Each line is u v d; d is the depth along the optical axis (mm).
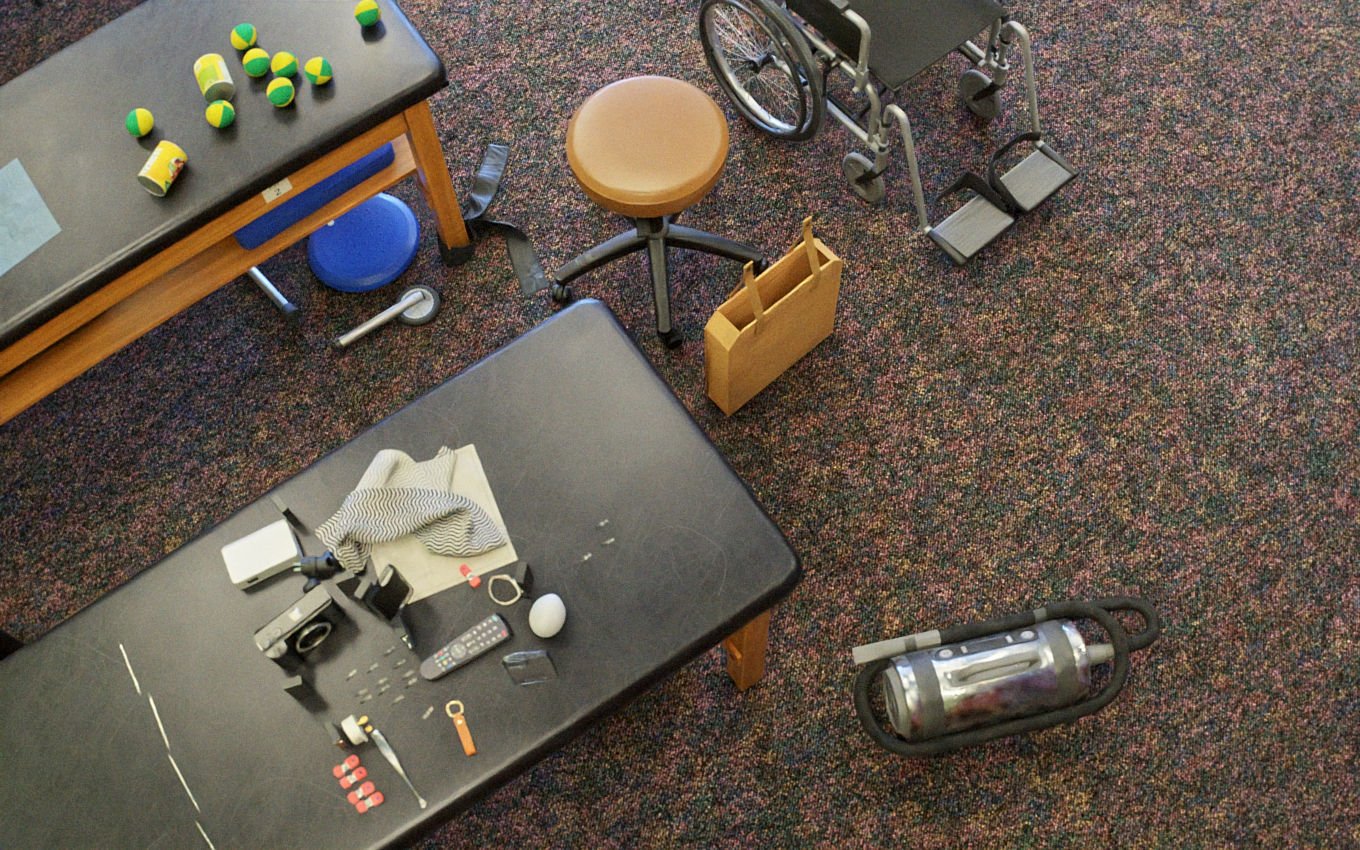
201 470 3331
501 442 2511
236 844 2174
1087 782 2932
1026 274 3543
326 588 2386
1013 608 3126
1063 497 3251
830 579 3171
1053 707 2844
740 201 3664
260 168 2827
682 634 2340
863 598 3148
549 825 2920
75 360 3109
